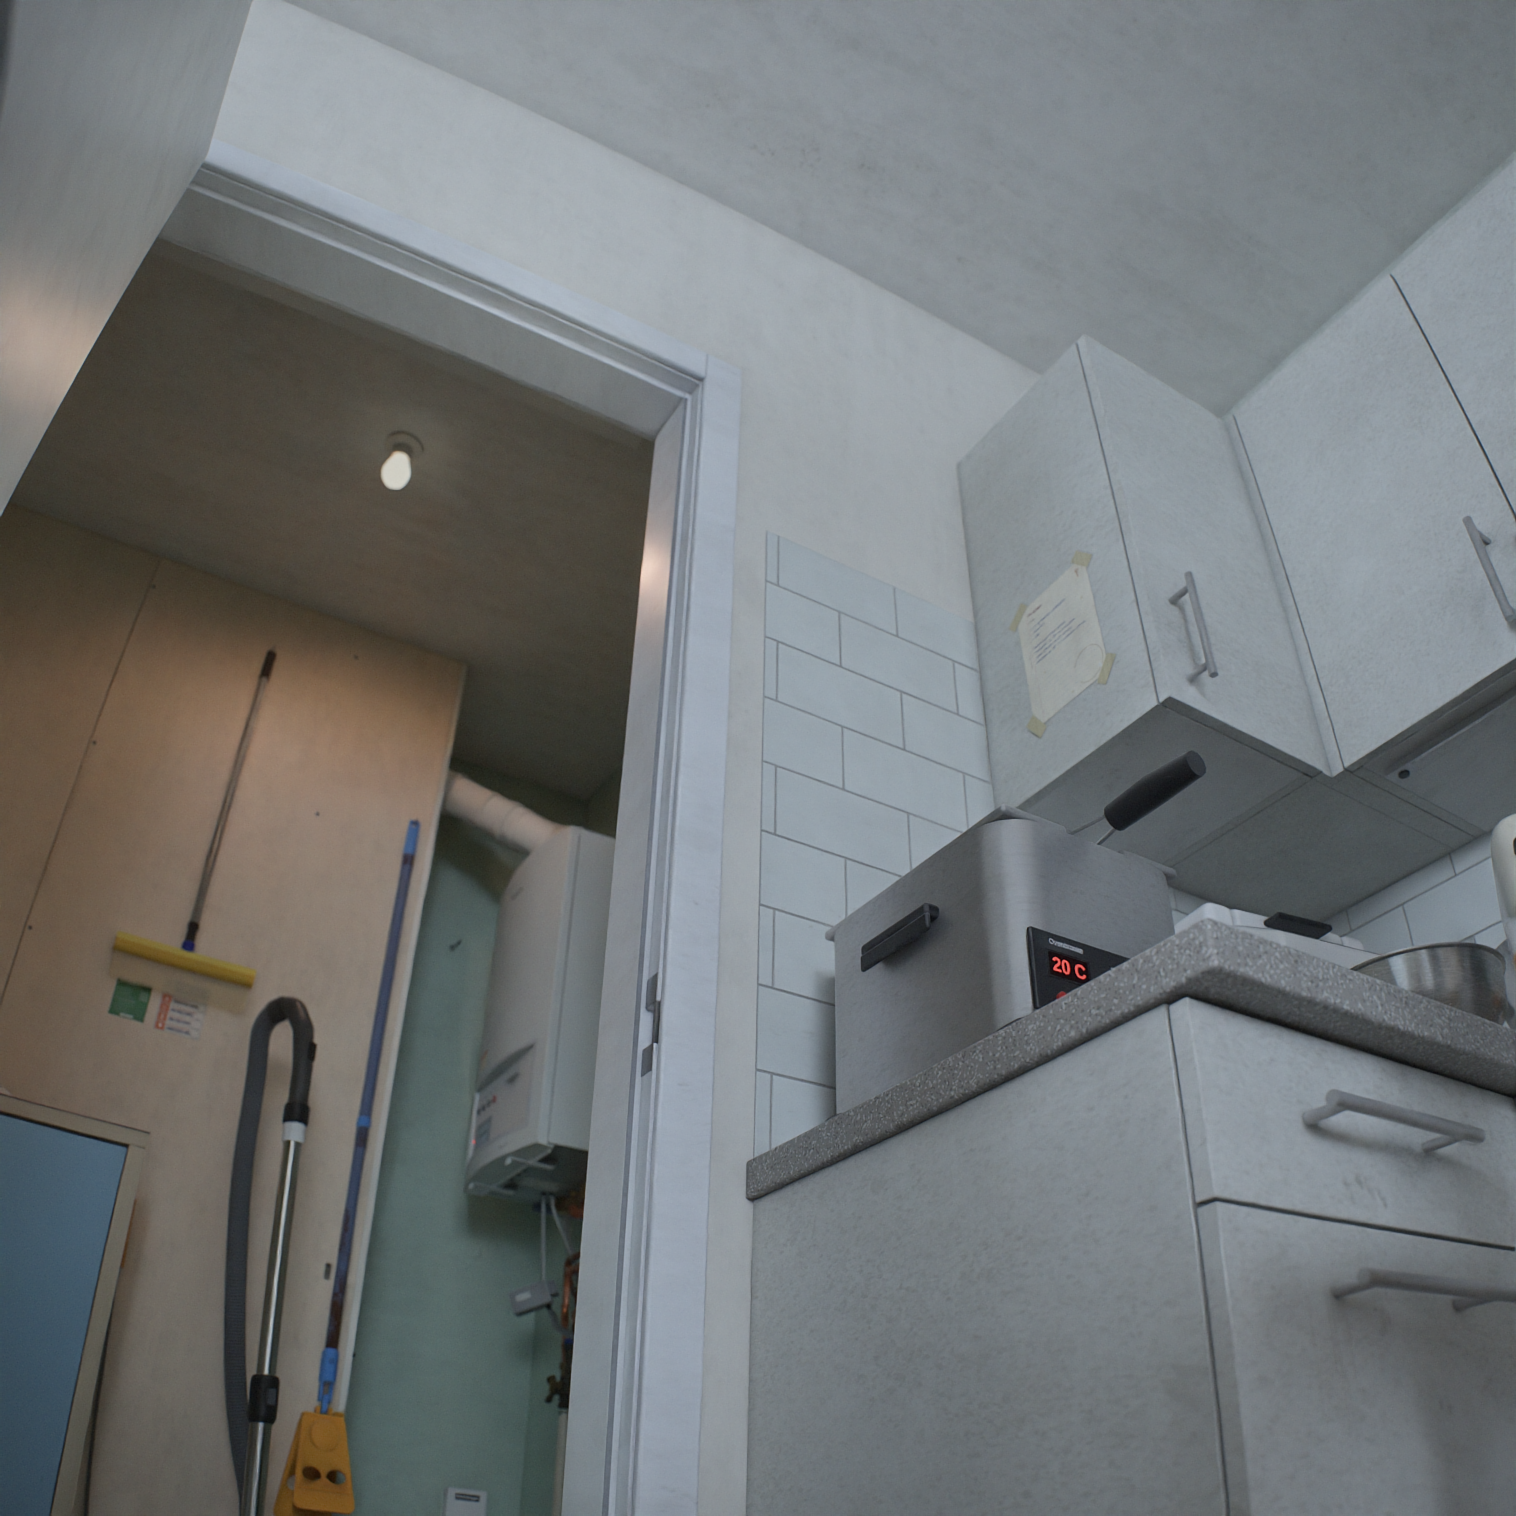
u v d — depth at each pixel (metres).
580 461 2.740
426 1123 3.082
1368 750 1.593
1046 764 1.687
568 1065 2.552
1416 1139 0.916
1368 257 2.220
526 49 1.974
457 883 3.462
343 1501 2.039
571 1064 2.557
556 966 2.653
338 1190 2.488
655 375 1.894
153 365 2.518
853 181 2.172
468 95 2.002
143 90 1.066
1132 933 1.179
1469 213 1.660
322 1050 2.618
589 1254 1.257
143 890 2.580
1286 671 1.710
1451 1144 0.897
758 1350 1.172
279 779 2.875
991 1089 1.003
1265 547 1.880
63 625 2.766
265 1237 2.366
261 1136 2.462
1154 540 1.691
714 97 2.045
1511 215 1.587
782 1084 1.360
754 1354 1.175
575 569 3.018
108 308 1.334
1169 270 2.285
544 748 3.615
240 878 2.709
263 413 2.631
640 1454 1.070
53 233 0.968
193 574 3.015
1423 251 1.727
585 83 2.027
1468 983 1.037
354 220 1.679
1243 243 2.222
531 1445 2.763
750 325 2.058
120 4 0.868
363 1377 2.696
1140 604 1.612
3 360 0.968
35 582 2.777
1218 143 2.060
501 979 2.856
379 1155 2.568
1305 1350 0.747
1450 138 1.999
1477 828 1.732
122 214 1.207
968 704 1.846
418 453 2.713
